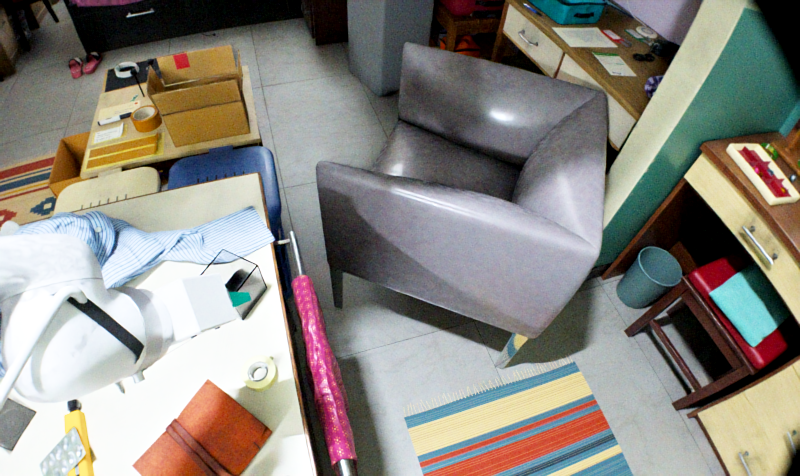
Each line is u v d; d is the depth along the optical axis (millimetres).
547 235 851
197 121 1304
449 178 1257
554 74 1489
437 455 1257
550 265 899
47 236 261
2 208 1795
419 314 1545
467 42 2327
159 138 1382
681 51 888
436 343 1479
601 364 1446
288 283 1599
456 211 891
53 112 2250
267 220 831
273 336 685
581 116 1135
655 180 1161
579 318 1554
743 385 1213
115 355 278
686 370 1275
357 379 1394
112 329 278
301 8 2832
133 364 301
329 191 999
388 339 1482
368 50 2188
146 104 1505
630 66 1308
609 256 1532
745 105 976
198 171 1222
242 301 480
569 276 902
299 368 1245
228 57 1357
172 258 754
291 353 669
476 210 882
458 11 2053
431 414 1332
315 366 748
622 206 1232
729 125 1035
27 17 2867
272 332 689
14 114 2255
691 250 1631
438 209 903
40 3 2983
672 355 1323
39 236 256
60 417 588
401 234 1016
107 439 575
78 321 255
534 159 1150
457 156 1323
